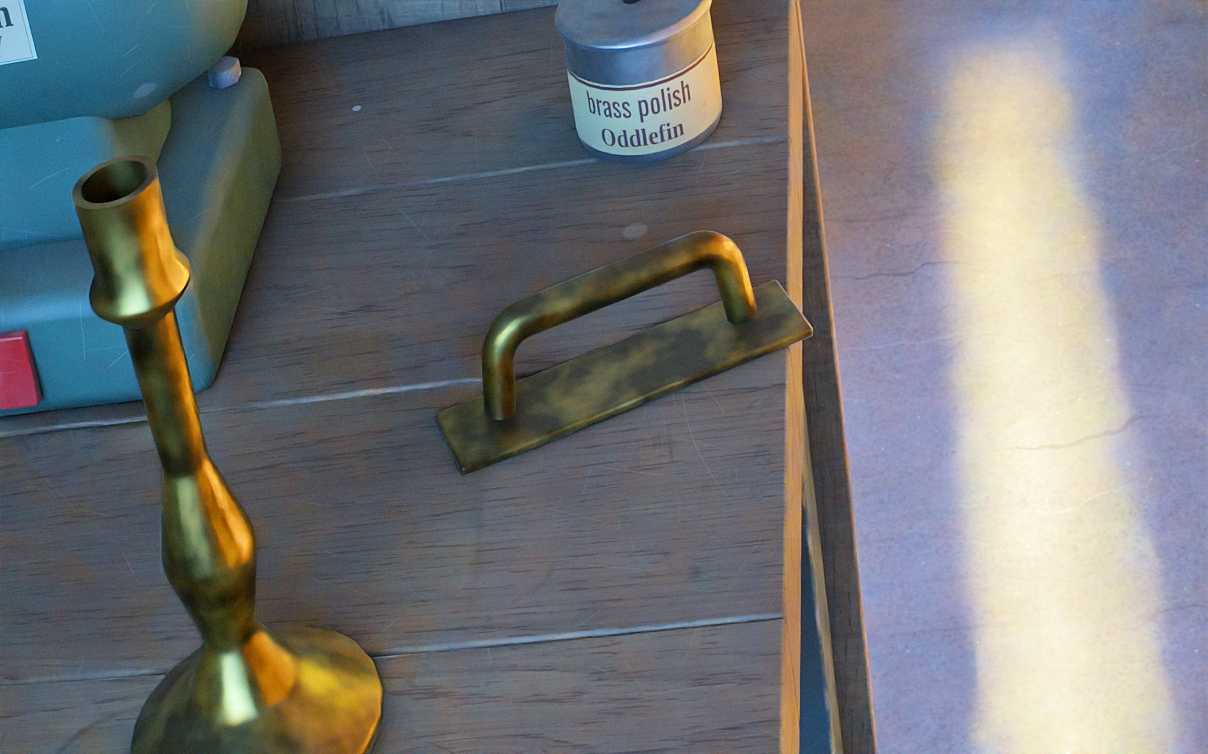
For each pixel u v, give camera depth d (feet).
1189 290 8.237
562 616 2.772
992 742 6.763
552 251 3.367
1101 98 9.301
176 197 3.320
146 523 3.048
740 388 3.046
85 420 3.253
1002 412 7.906
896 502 7.653
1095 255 8.496
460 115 3.711
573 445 3.017
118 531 3.045
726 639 2.692
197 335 3.193
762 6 3.812
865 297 8.546
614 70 3.434
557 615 2.774
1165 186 8.755
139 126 3.329
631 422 3.032
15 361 3.201
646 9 3.461
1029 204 8.818
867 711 4.625
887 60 9.803
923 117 9.413
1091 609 7.106
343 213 3.548
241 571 2.548
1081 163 8.969
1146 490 7.472
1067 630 7.056
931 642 7.128
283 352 3.293
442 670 2.736
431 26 3.959
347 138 3.720
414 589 2.855
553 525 2.902
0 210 3.264
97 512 3.085
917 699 6.954
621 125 3.475
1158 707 6.740
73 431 3.238
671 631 2.719
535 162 3.562
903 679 7.029
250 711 2.607
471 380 3.167
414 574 2.877
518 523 2.917
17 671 2.863
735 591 2.752
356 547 2.936
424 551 2.907
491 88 3.759
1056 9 9.899
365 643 2.795
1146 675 6.848
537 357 3.177
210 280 3.240
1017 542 7.399
